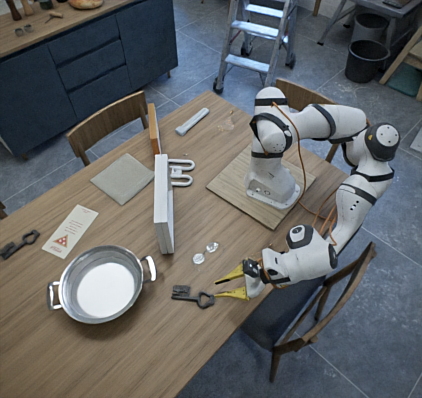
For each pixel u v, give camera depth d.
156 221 1.047
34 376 0.987
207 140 1.551
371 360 1.684
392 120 2.715
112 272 1.172
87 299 1.116
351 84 2.995
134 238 1.253
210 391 1.611
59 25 2.079
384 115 2.751
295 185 1.366
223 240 1.245
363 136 1.071
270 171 1.252
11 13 2.091
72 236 1.260
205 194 1.370
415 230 2.118
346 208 1.062
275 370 1.468
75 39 2.170
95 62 2.369
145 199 1.358
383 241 2.075
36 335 1.054
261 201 1.327
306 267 0.927
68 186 1.400
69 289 1.104
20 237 1.260
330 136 1.096
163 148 1.523
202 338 1.045
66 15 2.152
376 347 1.719
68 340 1.045
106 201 1.354
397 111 2.778
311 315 1.816
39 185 2.355
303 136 1.092
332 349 1.715
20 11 2.189
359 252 2.032
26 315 1.091
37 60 2.074
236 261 1.195
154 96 2.920
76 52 2.226
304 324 1.789
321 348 1.719
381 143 1.021
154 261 1.198
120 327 1.066
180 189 1.386
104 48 2.356
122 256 1.168
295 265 0.944
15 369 0.998
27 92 2.144
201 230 1.271
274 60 2.570
